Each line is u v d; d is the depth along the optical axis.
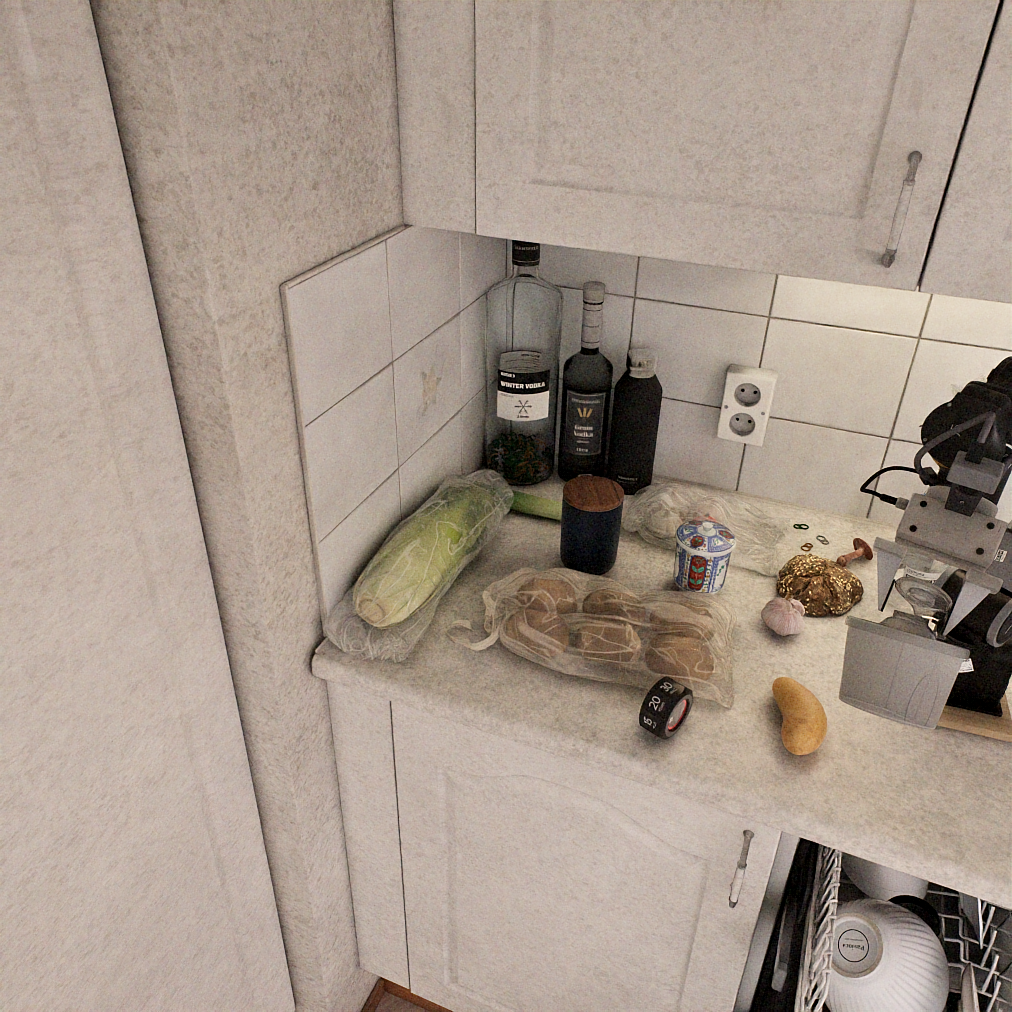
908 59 0.817
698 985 1.182
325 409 1.013
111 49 0.718
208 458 0.913
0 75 0.642
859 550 1.306
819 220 0.911
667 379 1.418
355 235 1.007
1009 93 0.801
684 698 0.989
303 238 0.916
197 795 1.068
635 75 0.910
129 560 0.869
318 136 0.903
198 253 0.786
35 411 0.729
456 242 1.238
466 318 1.328
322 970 1.392
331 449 1.046
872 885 1.142
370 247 1.030
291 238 0.897
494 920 1.297
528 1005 1.375
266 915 1.304
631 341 1.410
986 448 0.715
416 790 1.214
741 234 0.946
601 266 1.368
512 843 1.189
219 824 1.132
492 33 0.945
